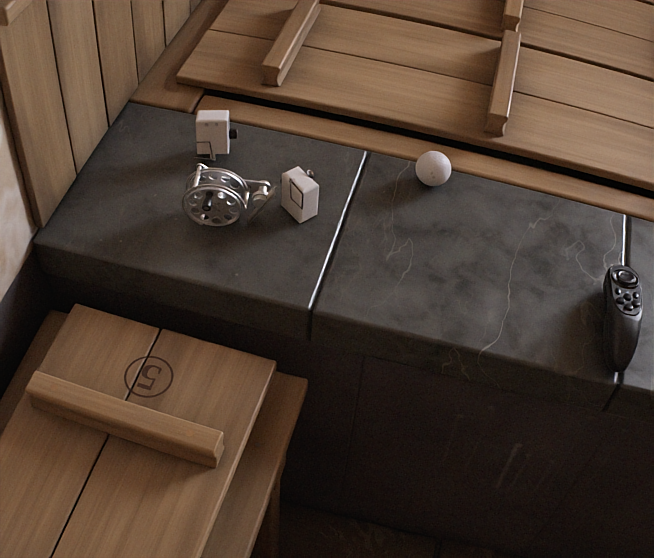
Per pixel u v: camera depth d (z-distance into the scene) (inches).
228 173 37.24
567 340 35.55
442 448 42.44
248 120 43.32
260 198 37.33
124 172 40.48
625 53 48.93
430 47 47.47
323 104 43.62
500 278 37.52
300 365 40.03
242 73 44.91
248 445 36.08
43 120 35.00
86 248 37.33
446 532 49.94
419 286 36.98
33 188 35.79
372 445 43.99
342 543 50.50
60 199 38.79
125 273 37.40
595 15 51.52
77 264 37.92
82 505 31.18
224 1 50.48
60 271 38.74
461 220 39.62
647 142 43.52
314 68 45.49
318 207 39.62
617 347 33.50
